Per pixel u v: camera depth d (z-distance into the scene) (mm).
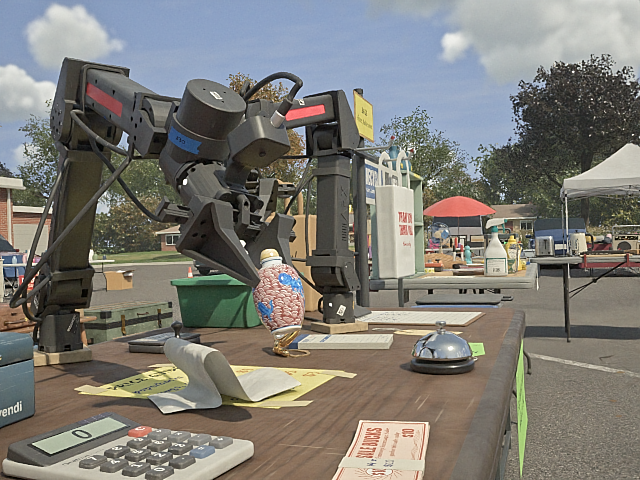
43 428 612
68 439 506
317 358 946
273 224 625
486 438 542
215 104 607
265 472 473
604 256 5318
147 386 786
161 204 550
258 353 1008
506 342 1037
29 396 652
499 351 955
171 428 598
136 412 662
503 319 1339
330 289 1232
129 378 840
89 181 914
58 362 964
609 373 4174
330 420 608
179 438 511
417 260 3341
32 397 656
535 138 40027
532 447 2741
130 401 712
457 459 488
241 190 619
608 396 3574
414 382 762
